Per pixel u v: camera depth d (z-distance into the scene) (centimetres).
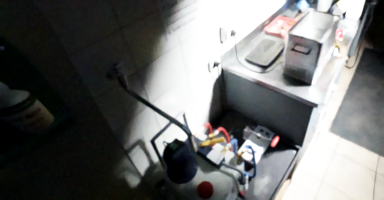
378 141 185.3
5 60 58.2
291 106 125.6
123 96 91.5
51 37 63.7
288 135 141.2
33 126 61.5
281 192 152.4
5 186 71.1
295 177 169.5
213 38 128.0
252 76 132.7
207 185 92.6
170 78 110.4
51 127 63.6
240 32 150.5
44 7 59.7
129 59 87.9
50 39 63.6
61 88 70.7
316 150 185.4
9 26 57.2
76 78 73.7
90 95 80.0
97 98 82.2
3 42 56.9
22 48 59.9
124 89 82.9
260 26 167.9
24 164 71.2
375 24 336.6
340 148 184.2
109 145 94.4
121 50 83.7
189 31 110.0
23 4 57.4
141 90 98.2
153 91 104.2
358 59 273.7
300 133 133.1
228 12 131.2
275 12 181.3
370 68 258.4
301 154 150.7
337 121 205.5
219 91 154.5
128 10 80.5
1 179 69.6
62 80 70.1
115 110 90.5
